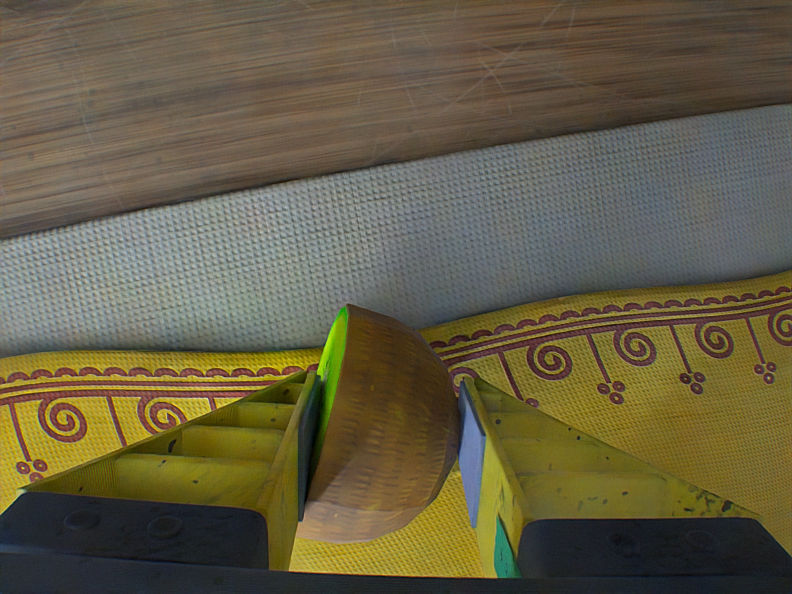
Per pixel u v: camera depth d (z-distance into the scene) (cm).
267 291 17.2
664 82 19.6
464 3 18.3
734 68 20.0
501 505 9.6
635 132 18.6
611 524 8.1
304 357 17.0
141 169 17.2
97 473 9.1
